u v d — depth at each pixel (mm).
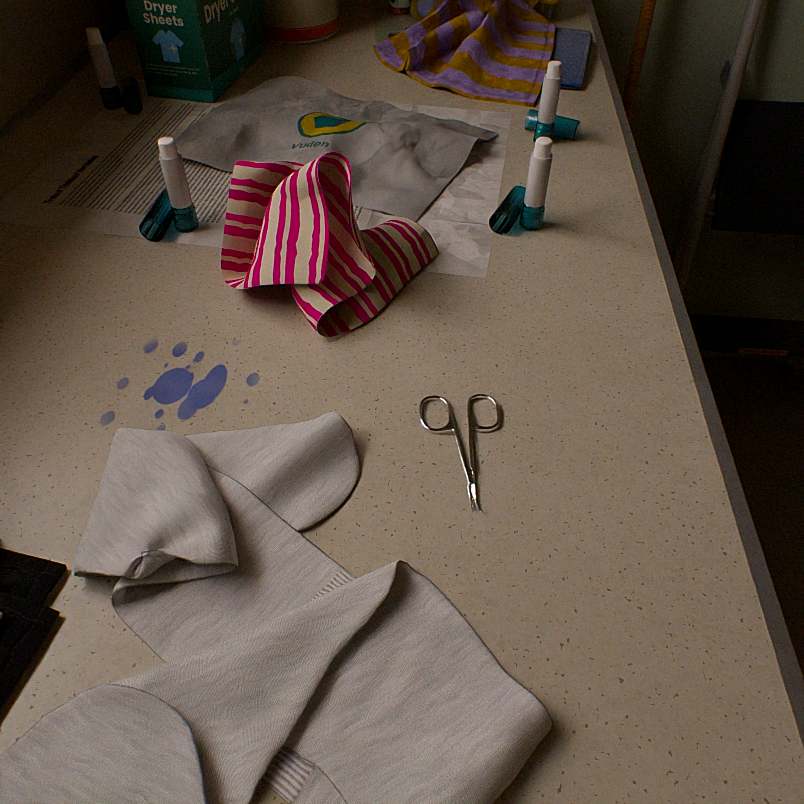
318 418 410
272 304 510
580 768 295
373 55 847
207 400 440
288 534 368
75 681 318
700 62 1332
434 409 438
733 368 1810
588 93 776
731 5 1261
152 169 645
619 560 364
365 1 986
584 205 611
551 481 400
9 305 505
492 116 733
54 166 646
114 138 687
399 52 831
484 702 306
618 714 310
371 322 497
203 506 351
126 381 452
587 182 639
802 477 1564
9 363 463
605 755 298
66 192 614
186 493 355
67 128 701
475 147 684
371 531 375
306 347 477
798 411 1705
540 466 407
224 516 355
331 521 379
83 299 511
